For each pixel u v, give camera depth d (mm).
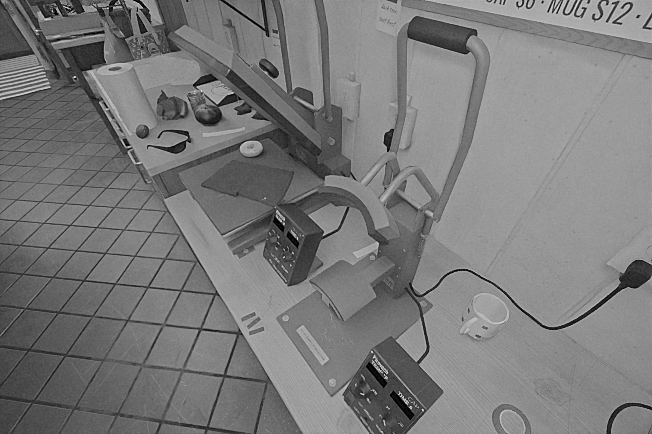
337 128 1067
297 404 678
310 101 1139
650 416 649
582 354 740
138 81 1179
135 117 1217
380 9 778
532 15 525
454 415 657
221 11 1498
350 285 645
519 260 792
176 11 2020
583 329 737
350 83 957
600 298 671
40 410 1314
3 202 2281
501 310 746
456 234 927
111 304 1665
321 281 657
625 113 502
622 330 665
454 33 375
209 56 691
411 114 822
